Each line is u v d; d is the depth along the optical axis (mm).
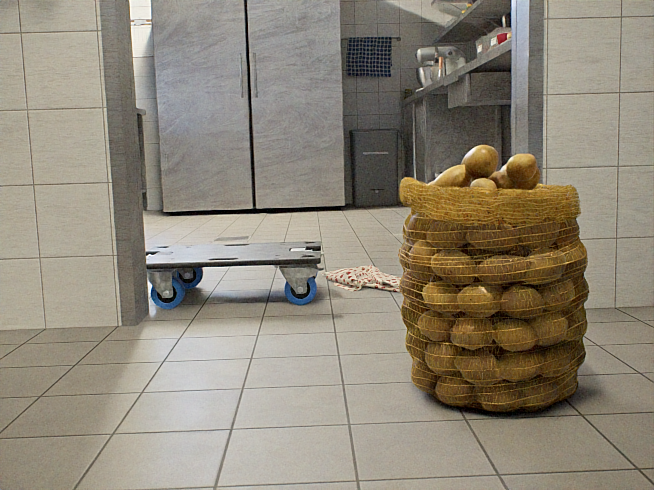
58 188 1828
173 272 2107
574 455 1008
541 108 1836
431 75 5071
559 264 1113
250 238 3795
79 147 1816
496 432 1098
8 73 1788
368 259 2918
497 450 1033
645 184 1871
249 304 2104
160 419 1197
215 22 5211
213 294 2275
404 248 1250
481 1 4277
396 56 6066
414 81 6098
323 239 3650
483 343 1126
